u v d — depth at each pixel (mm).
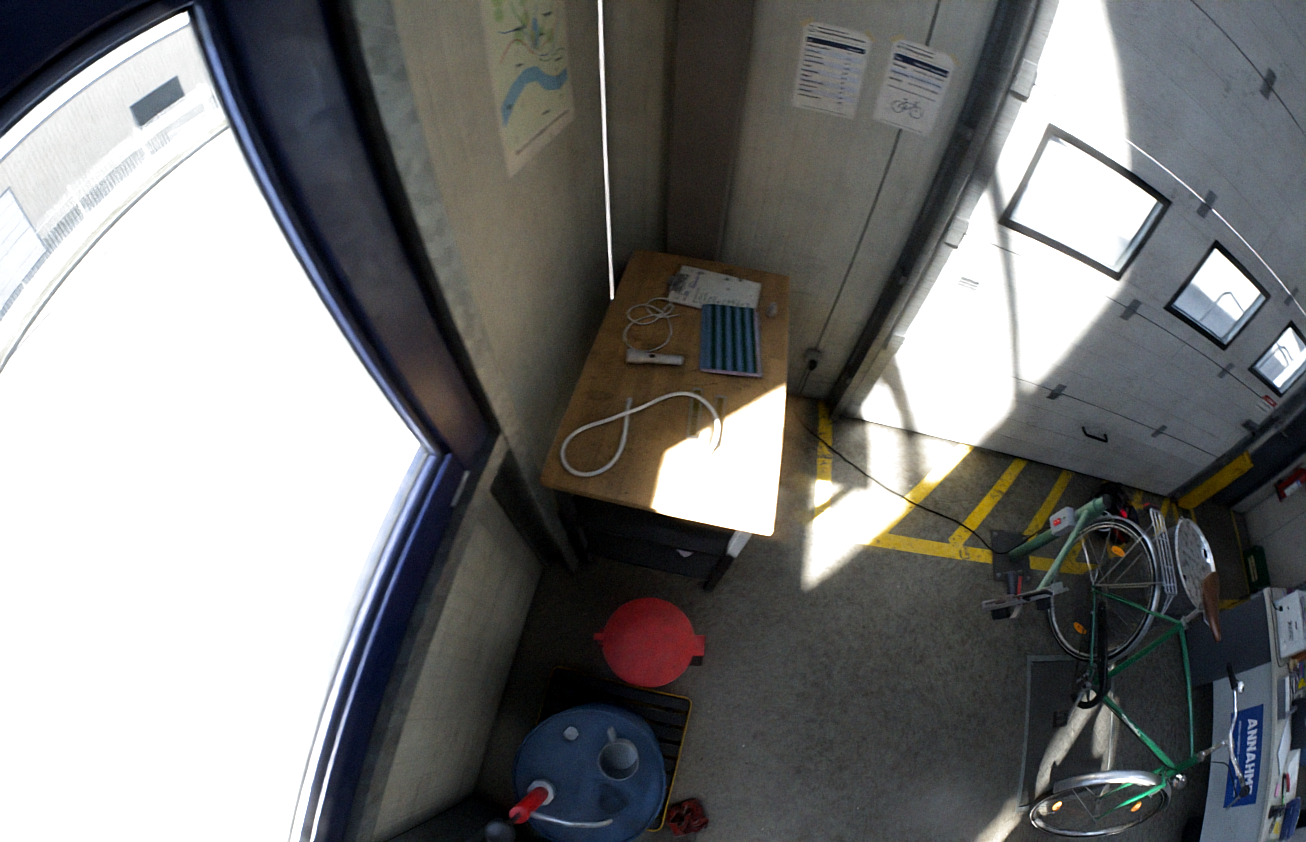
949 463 2137
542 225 1146
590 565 1854
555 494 1261
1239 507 1748
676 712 1524
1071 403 1689
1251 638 801
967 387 1854
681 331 1414
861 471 2106
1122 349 1326
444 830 921
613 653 1310
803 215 1512
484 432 848
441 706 1027
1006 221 1164
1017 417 1900
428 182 470
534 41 785
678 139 1295
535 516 1483
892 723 1458
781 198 1480
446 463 695
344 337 450
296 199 312
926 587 1778
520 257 1070
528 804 697
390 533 605
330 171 327
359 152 369
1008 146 965
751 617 1738
